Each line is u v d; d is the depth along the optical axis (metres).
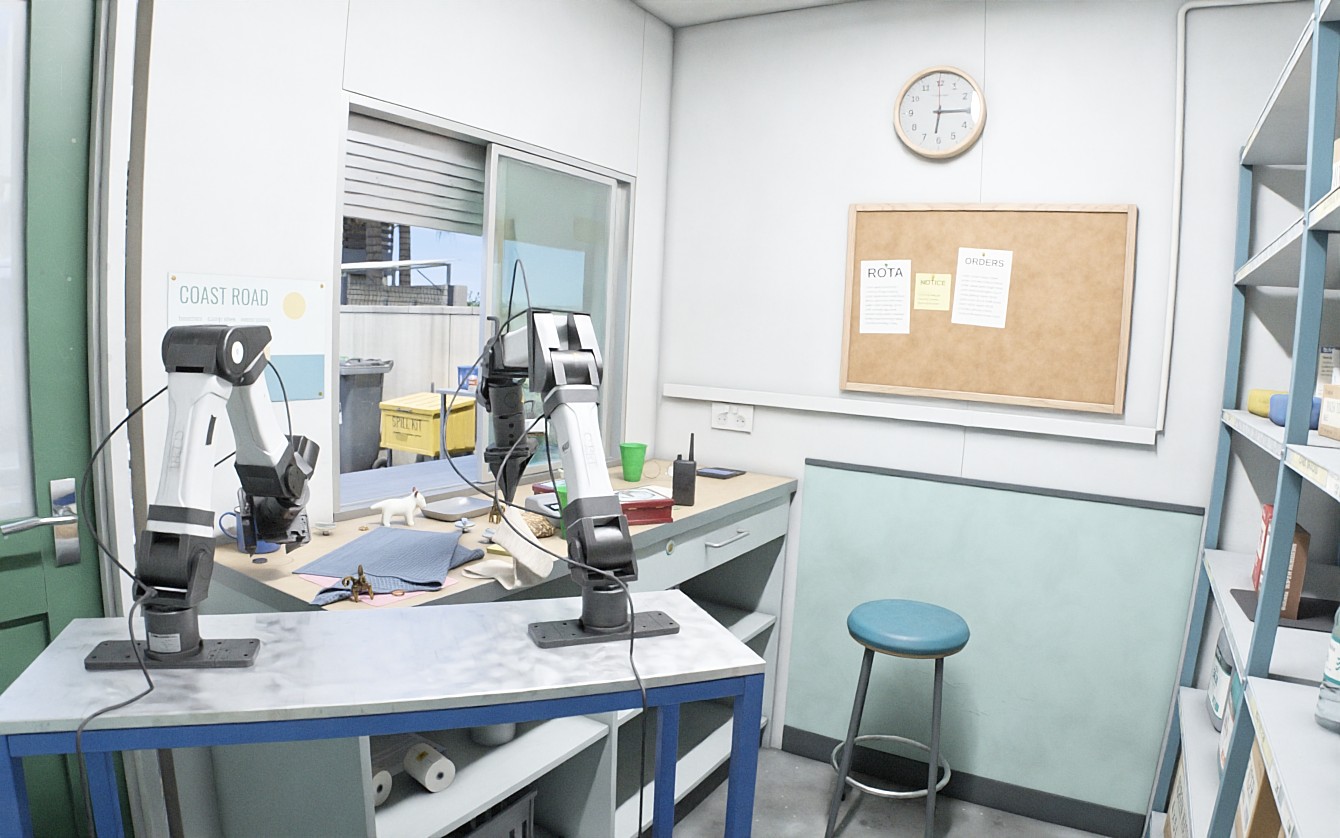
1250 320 1.800
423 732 1.663
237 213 1.393
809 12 2.330
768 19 2.402
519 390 1.365
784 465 2.507
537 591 1.838
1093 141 1.958
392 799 1.398
